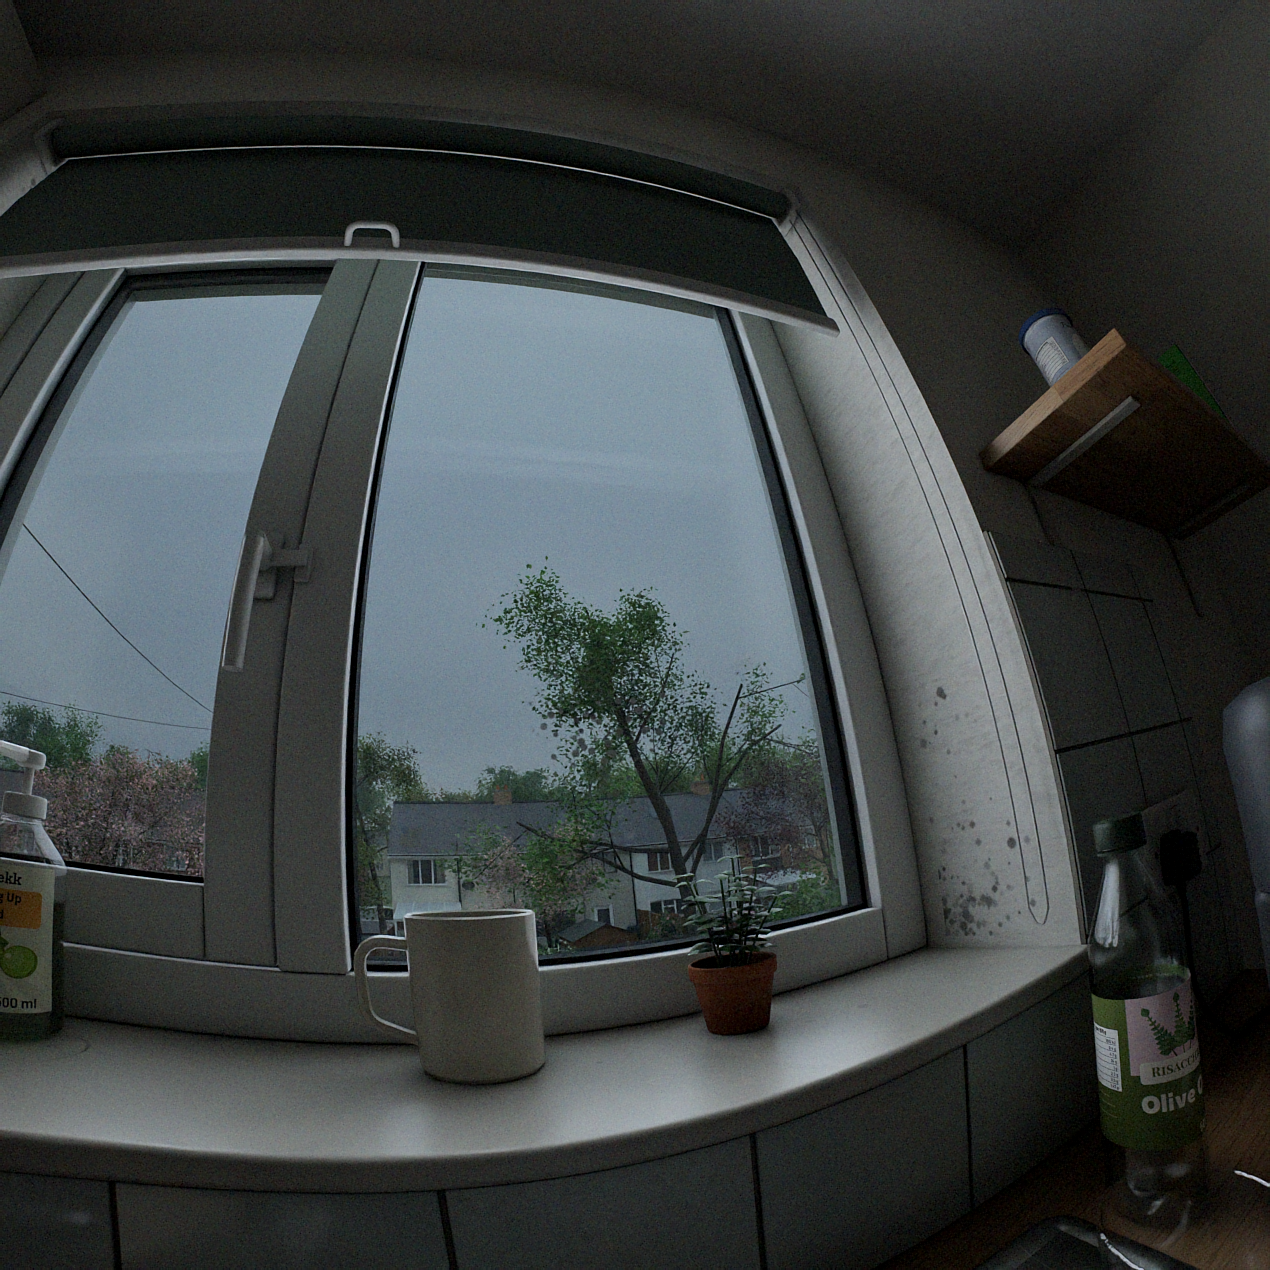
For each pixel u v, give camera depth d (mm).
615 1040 357
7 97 349
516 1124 217
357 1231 155
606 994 399
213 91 475
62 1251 108
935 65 670
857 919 480
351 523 493
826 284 655
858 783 549
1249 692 259
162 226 416
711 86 748
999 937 409
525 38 643
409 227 499
